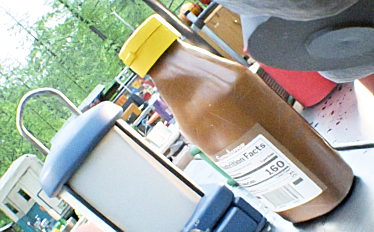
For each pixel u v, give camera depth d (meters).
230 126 0.235
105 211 0.297
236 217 0.306
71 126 0.302
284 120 0.234
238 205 0.313
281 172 0.240
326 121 0.364
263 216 0.331
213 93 0.230
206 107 0.235
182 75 0.236
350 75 0.105
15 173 6.567
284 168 0.238
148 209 0.298
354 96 0.346
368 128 0.283
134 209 0.295
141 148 0.316
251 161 0.245
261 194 0.266
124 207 0.295
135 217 0.296
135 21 29.400
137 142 0.312
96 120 0.295
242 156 0.246
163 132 1.229
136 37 0.234
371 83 0.288
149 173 0.306
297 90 0.420
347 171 0.246
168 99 0.252
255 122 0.230
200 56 0.240
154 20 0.239
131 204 0.295
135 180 0.298
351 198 0.239
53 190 0.291
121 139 0.308
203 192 0.321
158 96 1.359
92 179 0.290
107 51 22.454
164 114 1.366
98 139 0.290
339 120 0.340
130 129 0.328
